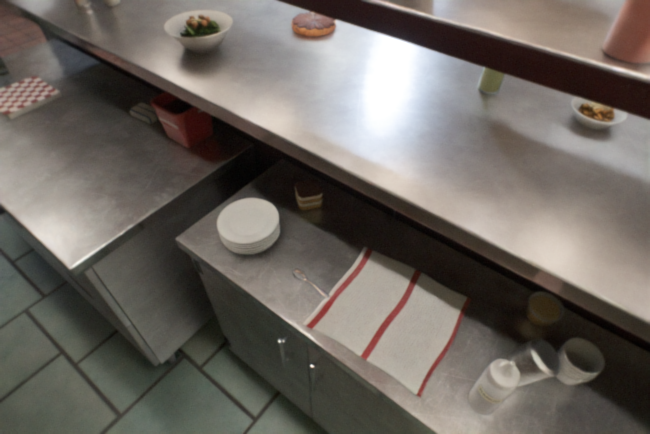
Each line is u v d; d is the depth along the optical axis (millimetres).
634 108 507
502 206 805
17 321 1881
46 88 1616
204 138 1429
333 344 926
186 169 1328
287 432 1573
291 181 1293
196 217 1367
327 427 1437
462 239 783
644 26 472
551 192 832
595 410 834
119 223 1169
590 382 872
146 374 1720
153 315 1422
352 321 961
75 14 1419
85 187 1268
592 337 942
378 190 850
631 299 664
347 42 1286
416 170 876
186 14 1268
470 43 584
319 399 1285
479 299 1008
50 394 1663
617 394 856
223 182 1395
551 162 897
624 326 671
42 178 1295
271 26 1363
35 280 2032
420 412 829
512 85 1116
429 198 818
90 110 1554
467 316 976
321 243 1124
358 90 1093
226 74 1146
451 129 977
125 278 1238
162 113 1332
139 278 1285
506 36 554
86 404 1638
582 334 947
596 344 931
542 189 838
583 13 607
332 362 1009
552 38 549
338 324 955
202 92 1082
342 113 1020
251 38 1301
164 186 1274
